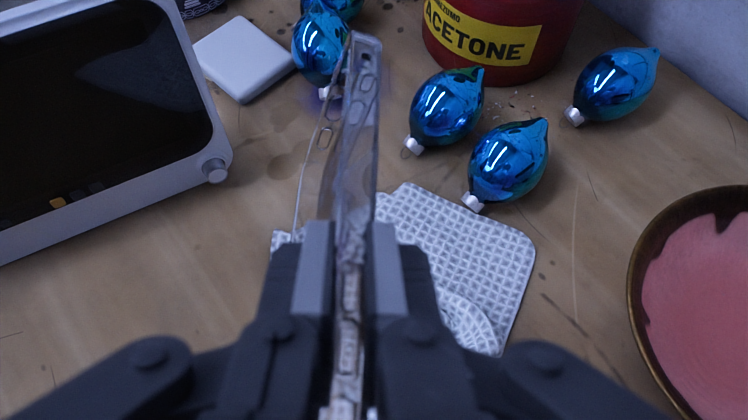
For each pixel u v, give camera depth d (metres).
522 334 0.410
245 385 0.079
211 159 0.449
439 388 0.079
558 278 0.431
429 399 0.077
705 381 0.352
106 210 0.445
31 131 0.362
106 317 0.418
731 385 0.354
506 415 0.082
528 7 0.440
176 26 0.359
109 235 0.451
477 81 0.455
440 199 0.457
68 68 0.343
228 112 0.511
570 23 0.482
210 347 0.407
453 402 0.077
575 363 0.084
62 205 0.414
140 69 0.365
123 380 0.079
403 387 0.079
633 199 0.464
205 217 0.458
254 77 0.509
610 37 0.553
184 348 0.085
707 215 0.364
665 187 0.469
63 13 0.321
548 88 0.522
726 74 0.502
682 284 0.374
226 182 0.475
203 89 0.404
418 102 0.457
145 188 0.447
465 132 0.461
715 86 0.517
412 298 0.107
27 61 0.329
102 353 0.405
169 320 0.417
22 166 0.377
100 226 0.455
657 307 0.361
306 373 0.081
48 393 0.077
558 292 0.425
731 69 0.496
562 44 0.505
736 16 0.468
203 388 0.085
